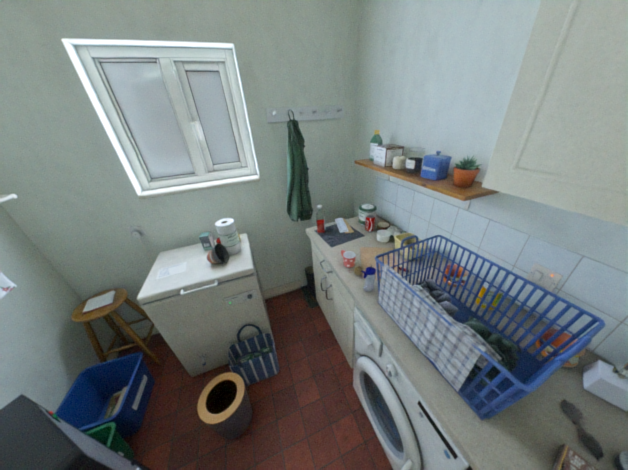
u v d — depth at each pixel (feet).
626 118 1.194
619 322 2.057
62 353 4.253
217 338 4.729
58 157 3.817
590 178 1.384
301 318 6.419
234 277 4.179
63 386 4.106
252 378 4.774
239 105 4.788
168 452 3.908
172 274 4.169
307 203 5.530
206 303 4.215
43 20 3.095
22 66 3.208
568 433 1.729
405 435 2.528
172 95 4.282
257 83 4.470
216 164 5.252
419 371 2.227
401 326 2.521
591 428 1.745
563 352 1.816
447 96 3.193
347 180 6.363
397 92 4.084
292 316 6.499
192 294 4.010
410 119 3.947
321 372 5.041
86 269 4.790
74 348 4.535
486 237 3.111
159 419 4.362
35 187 3.872
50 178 3.898
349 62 4.954
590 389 1.955
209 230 5.469
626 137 1.209
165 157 4.789
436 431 2.096
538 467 1.575
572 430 1.743
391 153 3.976
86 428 3.518
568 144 1.438
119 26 3.410
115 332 5.430
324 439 3.982
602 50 1.214
